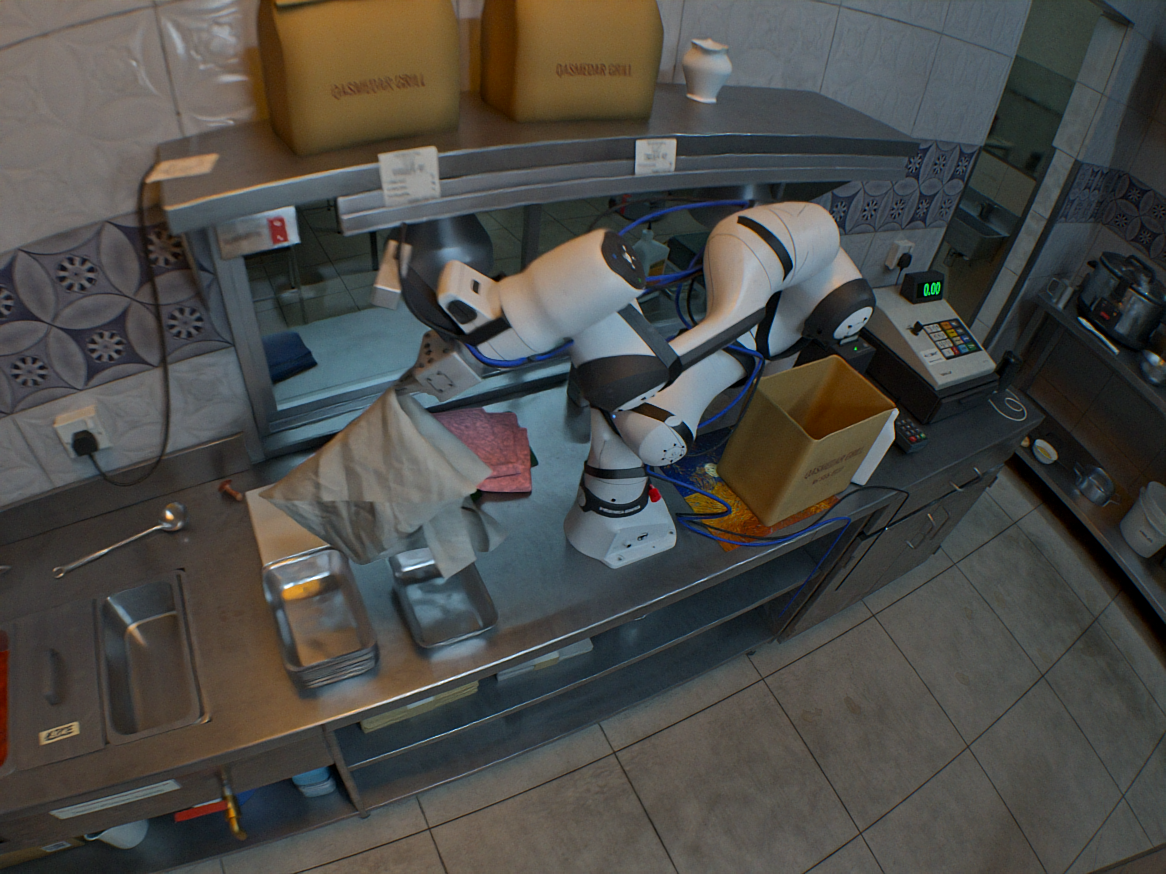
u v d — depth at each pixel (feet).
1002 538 7.170
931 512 4.994
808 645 6.444
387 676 3.383
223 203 2.157
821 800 5.321
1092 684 5.552
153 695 3.673
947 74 3.621
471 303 2.014
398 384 2.482
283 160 2.333
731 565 3.724
